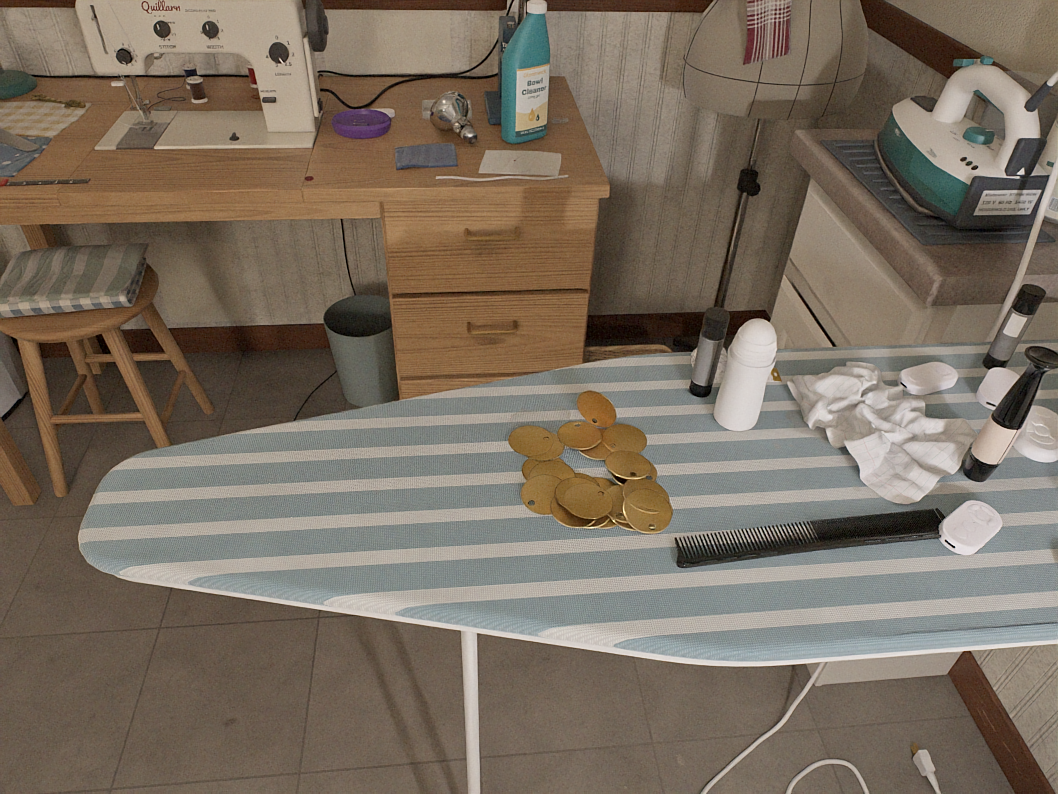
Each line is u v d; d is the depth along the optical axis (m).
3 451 1.609
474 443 0.639
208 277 2.019
